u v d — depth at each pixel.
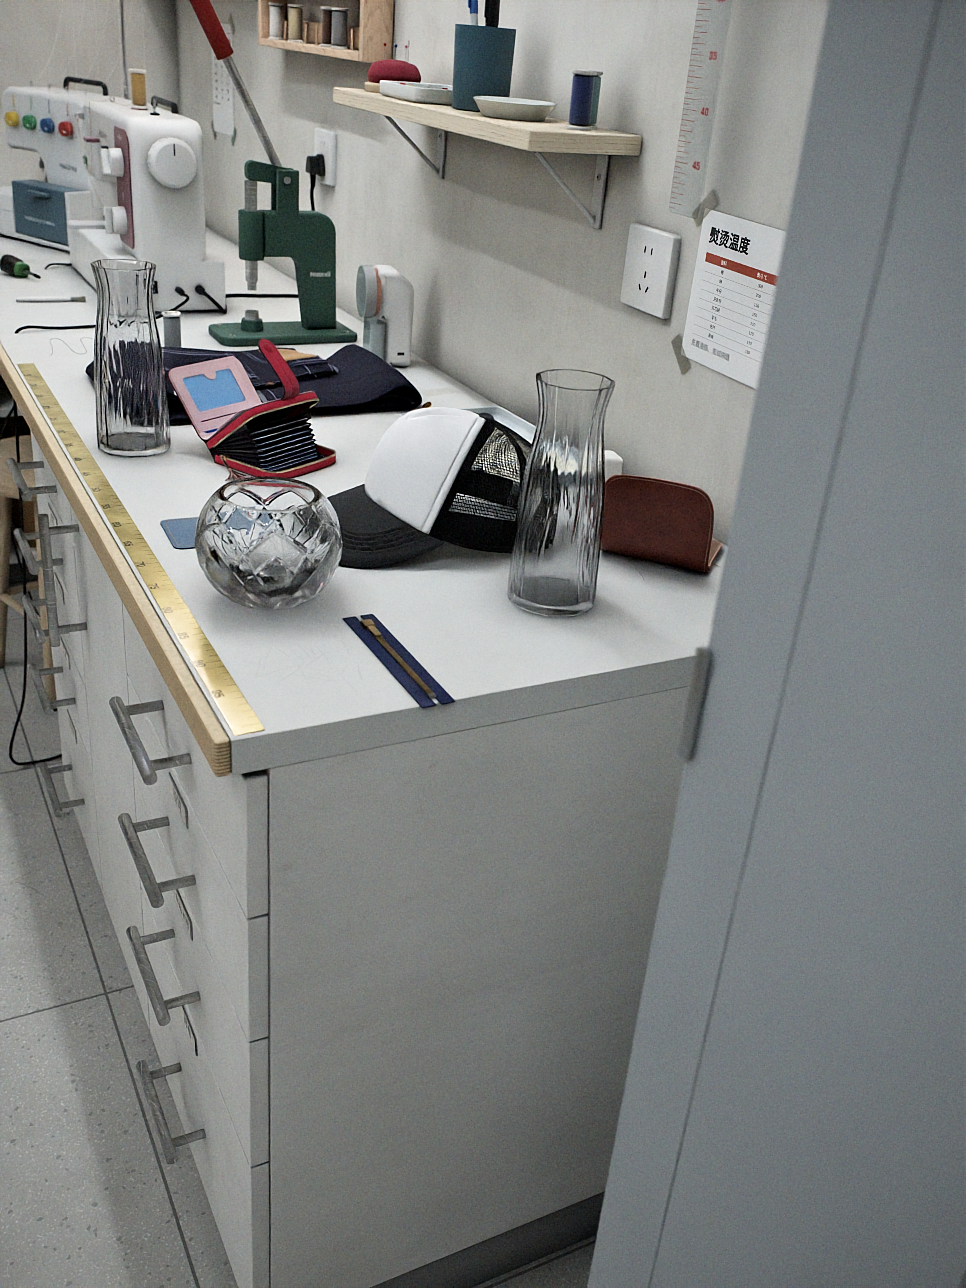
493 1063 1.136
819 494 0.484
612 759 1.024
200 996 1.139
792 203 0.473
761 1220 0.596
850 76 0.438
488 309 1.632
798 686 0.513
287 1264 1.128
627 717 1.010
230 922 0.973
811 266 0.469
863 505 0.464
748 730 0.547
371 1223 1.160
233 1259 1.188
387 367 1.603
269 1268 1.123
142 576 1.062
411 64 1.603
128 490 1.247
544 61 1.420
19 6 2.606
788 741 0.524
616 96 1.305
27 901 1.794
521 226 1.523
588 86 1.249
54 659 1.795
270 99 2.276
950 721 0.441
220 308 1.977
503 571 1.139
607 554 1.197
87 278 2.105
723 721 0.563
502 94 1.405
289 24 2.020
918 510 0.440
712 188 1.186
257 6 2.265
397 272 1.716
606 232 1.359
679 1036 0.638
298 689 0.908
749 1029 0.581
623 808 1.059
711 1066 0.615
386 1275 1.210
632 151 1.274
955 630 0.432
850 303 0.454
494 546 1.146
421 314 1.823
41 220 2.362
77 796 1.790
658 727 1.033
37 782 2.066
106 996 1.638
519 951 1.081
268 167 1.756
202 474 1.307
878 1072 0.503
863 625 0.473
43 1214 1.337
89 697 1.517
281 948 0.946
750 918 0.567
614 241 1.347
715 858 0.585
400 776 0.923
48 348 1.716
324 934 0.961
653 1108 0.673
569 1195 1.301
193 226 1.919
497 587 1.105
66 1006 1.615
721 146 1.166
